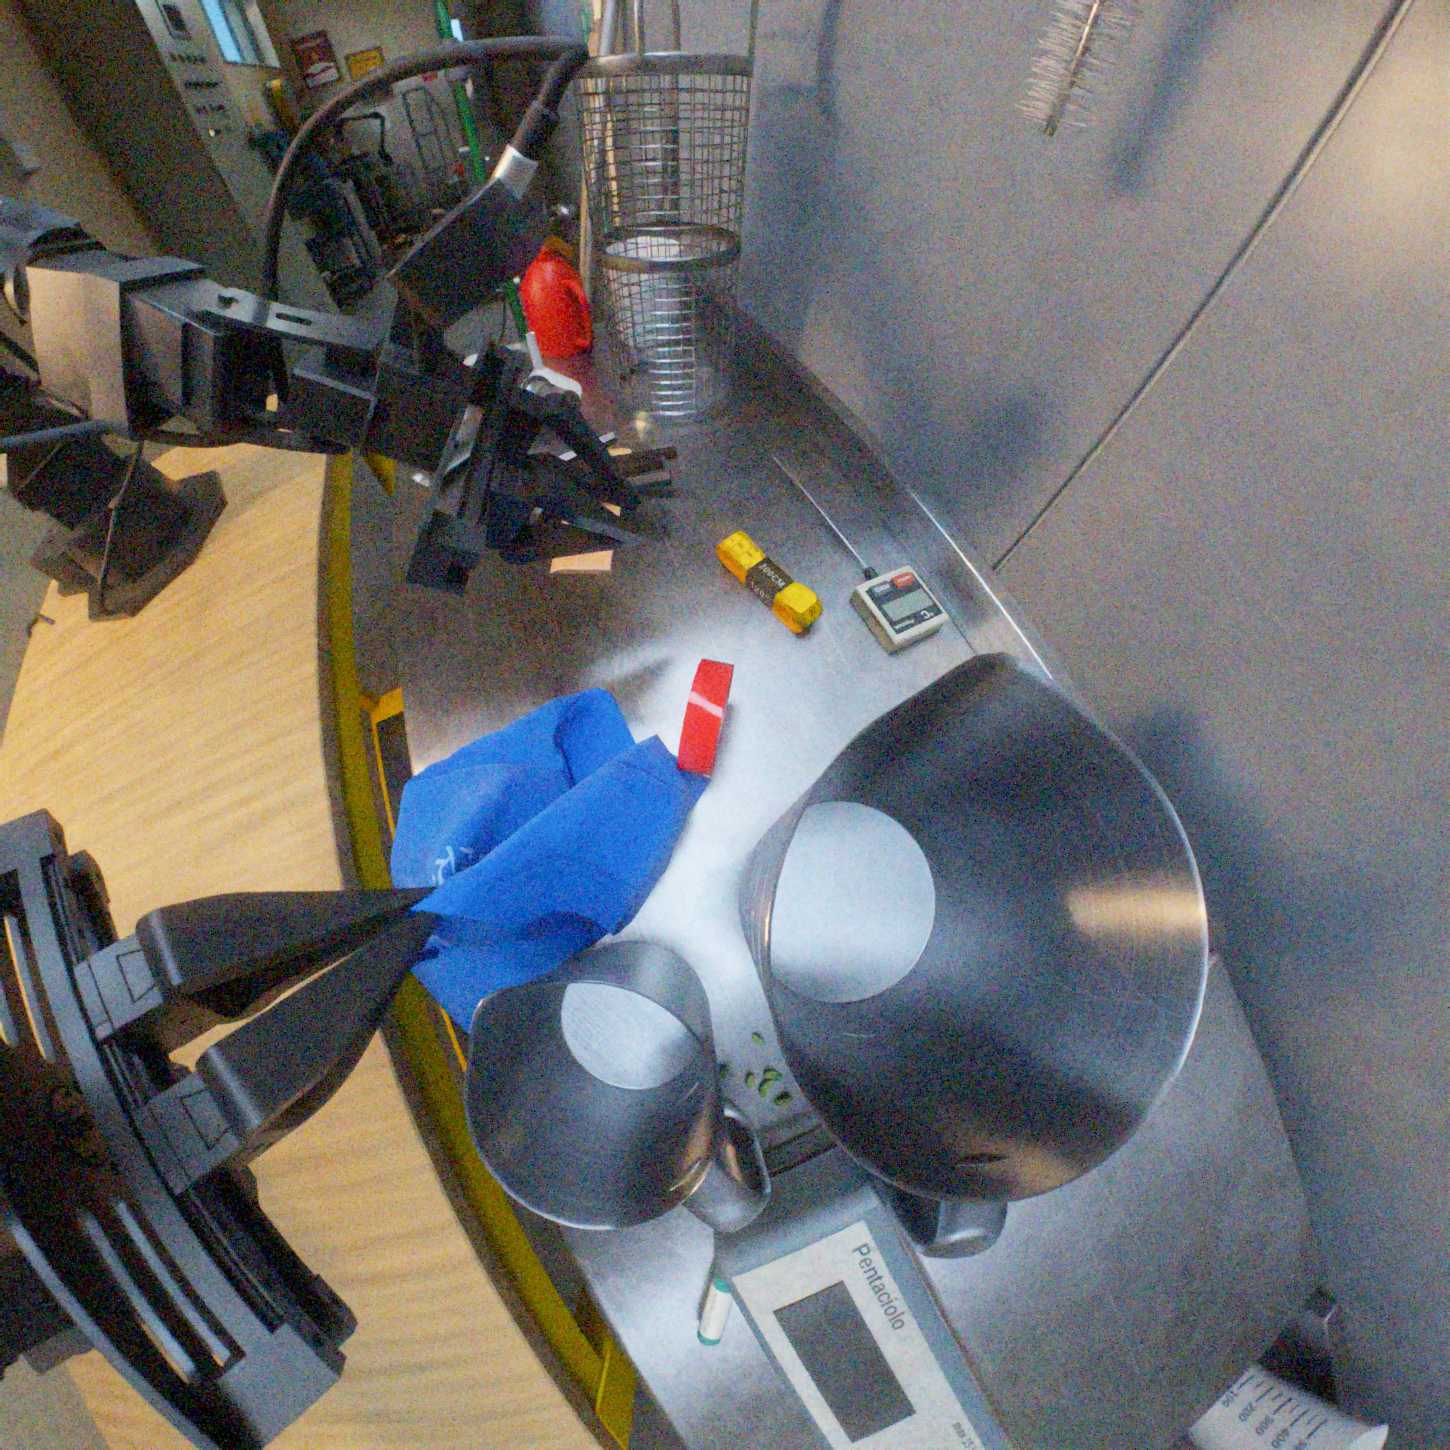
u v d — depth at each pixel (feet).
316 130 0.250
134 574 0.944
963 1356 0.262
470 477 0.577
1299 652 0.422
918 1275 0.344
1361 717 0.351
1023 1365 0.239
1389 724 0.316
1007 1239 0.336
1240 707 0.529
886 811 0.882
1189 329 0.418
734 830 0.879
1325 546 0.354
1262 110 0.178
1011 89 0.403
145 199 2.824
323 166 7.610
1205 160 0.268
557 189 2.609
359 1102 0.535
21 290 0.187
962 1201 0.220
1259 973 0.526
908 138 0.610
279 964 0.296
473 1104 0.390
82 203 1.756
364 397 0.471
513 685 0.996
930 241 0.718
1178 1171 0.344
